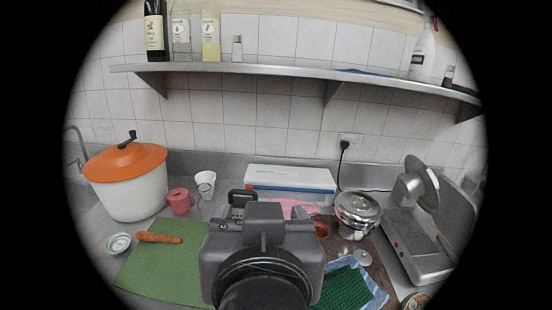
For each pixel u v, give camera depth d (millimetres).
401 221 660
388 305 454
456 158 911
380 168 928
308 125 852
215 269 124
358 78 515
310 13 653
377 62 723
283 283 103
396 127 845
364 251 598
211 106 821
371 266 574
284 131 867
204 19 543
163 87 764
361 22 659
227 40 701
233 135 881
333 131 862
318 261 128
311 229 162
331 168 933
